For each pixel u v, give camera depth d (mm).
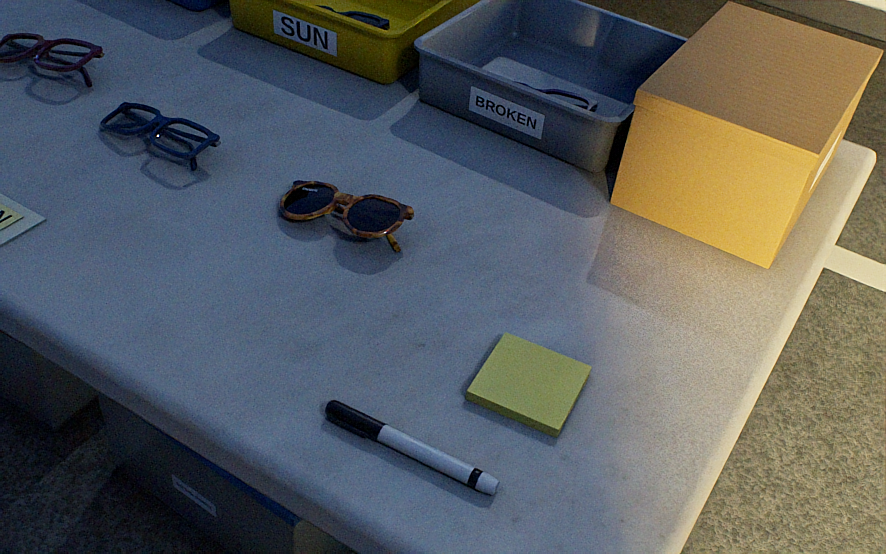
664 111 838
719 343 786
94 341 718
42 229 813
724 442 705
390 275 811
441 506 634
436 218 880
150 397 689
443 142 983
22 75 1003
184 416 677
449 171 943
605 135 928
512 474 660
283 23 1080
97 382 720
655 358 765
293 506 655
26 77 1000
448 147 976
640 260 862
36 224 815
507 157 973
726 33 950
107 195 858
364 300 784
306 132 972
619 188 911
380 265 820
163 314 748
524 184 938
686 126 837
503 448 677
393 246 839
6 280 760
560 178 952
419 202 897
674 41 1073
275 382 704
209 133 896
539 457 674
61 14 1116
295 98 1021
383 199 842
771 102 846
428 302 790
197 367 708
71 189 860
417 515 627
